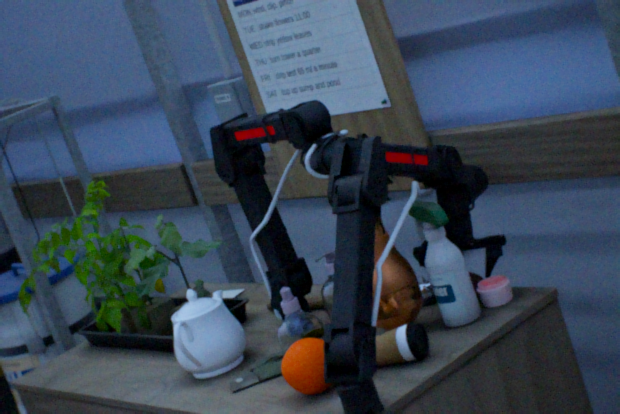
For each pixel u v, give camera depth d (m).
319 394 2.173
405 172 2.163
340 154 2.106
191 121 3.161
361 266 2.029
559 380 2.287
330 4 2.504
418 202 2.257
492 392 2.179
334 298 2.037
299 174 2.808
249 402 2.253
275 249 2.477
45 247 2.978
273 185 2.921
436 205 2.216
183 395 2.412
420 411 2.074
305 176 2.795
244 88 2.872
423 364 2.142
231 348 2.438
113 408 2.565
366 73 2.507
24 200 3.772
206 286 3.149
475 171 2.325
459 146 2.419
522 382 2.227
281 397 2.222
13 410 3.665
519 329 2.228
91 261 2.756
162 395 2.454
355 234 2.038
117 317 2.742
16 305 3.327
